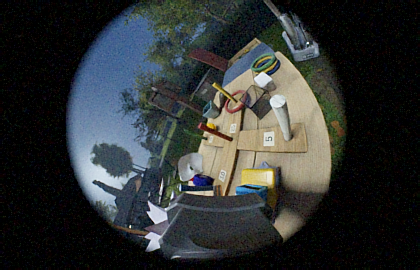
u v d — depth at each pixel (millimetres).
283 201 72
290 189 76
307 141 86
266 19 869
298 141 96
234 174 223
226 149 283
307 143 85
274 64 192
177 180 2423
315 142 68
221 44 2665
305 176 63
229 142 286
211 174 313
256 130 207
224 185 209
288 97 154
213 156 362
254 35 1744
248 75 371
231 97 324
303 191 50
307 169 65
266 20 923
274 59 181
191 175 334
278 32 760
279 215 57
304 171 69
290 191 73
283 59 178
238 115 304
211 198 62
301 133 95
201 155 438
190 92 7195
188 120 5191
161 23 4568
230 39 2306
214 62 1227
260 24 1192
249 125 261
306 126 96
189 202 53
